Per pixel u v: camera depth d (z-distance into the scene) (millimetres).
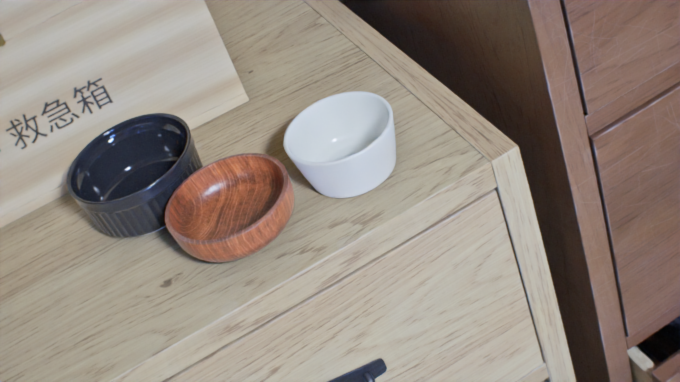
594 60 617
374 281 624
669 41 637
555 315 715
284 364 626
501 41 644
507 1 602
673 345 950
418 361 677
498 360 712
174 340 585
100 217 656
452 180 615
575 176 661
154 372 585
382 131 651
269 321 606
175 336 587
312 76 749
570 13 591
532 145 690
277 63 778
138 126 707
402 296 641
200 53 716
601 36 610
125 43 691
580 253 711
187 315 597
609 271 725
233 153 706
